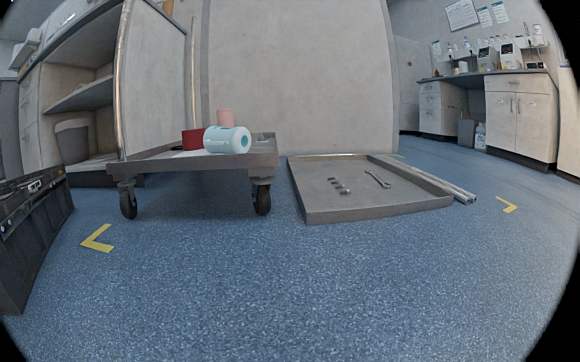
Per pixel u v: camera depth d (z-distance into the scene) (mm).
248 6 914
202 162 374
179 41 886
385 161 867
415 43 2294
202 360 126
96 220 386
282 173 792
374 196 511
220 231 384
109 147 1099
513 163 787
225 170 874
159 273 250
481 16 940
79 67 766
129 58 513
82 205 468
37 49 735
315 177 711
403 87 2502
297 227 393
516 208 275
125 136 564
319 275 257
